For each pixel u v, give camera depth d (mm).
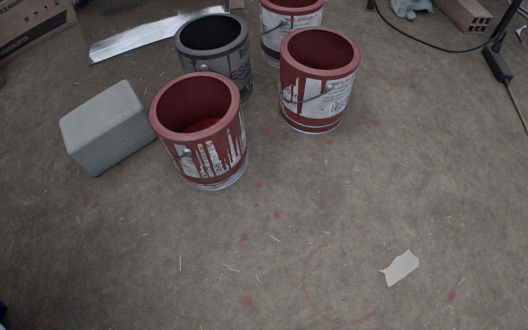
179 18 856
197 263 577
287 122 698
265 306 547
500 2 1058
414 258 580
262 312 543
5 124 730
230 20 616
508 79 781
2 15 698
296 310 544
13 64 853
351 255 585
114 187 640
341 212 619
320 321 536
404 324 531
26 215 611
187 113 612
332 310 544
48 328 513
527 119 746
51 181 647
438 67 809
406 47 839
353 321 536
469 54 850
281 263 578
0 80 777
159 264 574
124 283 557
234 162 584
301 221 611
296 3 727
